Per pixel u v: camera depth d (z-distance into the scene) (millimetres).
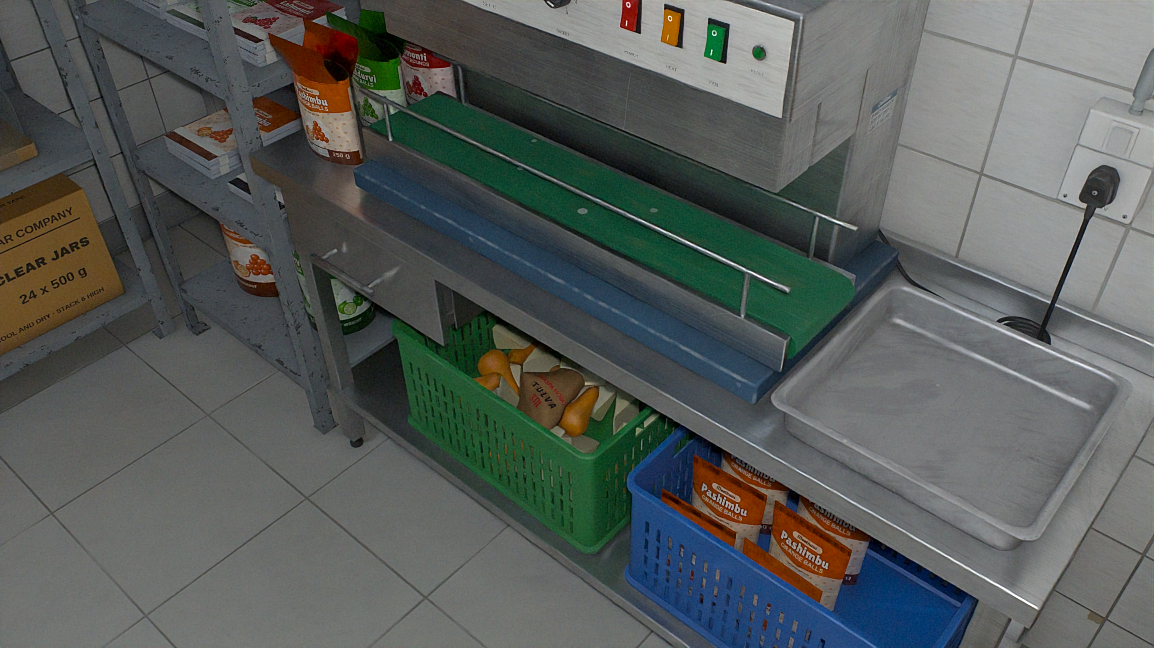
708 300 1298
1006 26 1244
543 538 1874
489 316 2151
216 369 2539
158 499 2215
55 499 2219
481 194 1521
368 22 1794
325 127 1730
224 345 2610
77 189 2333
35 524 2168
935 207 1445
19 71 2505
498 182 1519
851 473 1208
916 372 1341
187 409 2431
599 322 1432
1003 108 1300
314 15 1911
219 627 1964
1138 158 1173
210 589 2032
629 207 1462
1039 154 1299
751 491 1684
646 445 1810
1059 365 1285
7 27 2439
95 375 2528
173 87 2845
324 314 2046
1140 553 1513
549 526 1870
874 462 1169
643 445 1801
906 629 1700
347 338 2397
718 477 1723
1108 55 1180
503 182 1519
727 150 1159
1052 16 1201
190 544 2119
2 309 2317
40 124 2351
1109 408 1206
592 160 1570
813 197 1345
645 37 1140
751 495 1690
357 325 2403
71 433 2374
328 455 2309
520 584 2031
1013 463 1215
